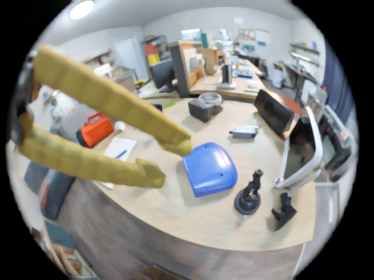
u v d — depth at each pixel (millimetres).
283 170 202
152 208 241
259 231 146
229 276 322
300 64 1181
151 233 727
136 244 646
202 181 231
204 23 2086
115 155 385
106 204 955
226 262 440
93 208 913
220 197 232
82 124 832
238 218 186
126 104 74
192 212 221
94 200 993
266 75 2423
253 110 425
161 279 300
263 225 153
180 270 451
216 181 228
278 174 222
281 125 269
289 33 935
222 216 200
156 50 2695
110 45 1917
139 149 392
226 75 515
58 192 879
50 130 1063
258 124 363
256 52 2200
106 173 93
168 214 226
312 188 140
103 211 891
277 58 1930
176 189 269
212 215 207
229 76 484
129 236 703
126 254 557
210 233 178
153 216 226
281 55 1758
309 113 139
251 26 1565
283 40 1302
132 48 2864
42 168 843
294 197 159
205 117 399
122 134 483
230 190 238
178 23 2287
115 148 413
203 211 218
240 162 282
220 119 420
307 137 130
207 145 304
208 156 273
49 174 887
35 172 643
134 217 846
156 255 570
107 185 296
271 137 309
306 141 130
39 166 772
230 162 256
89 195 1046
